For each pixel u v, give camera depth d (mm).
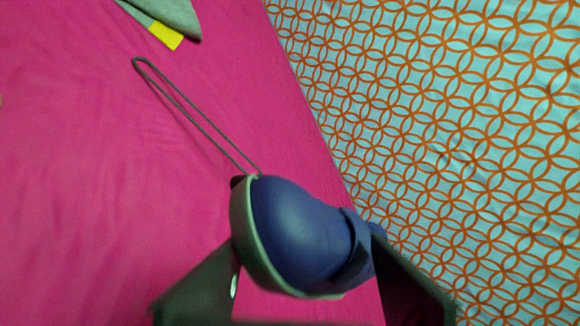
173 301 65
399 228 647
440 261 615
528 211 514
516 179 512
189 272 81
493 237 552
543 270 522
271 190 120
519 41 469
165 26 372
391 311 101
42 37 243
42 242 193
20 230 186
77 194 220
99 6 302
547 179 490
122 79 292
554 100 463
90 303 202
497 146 516
